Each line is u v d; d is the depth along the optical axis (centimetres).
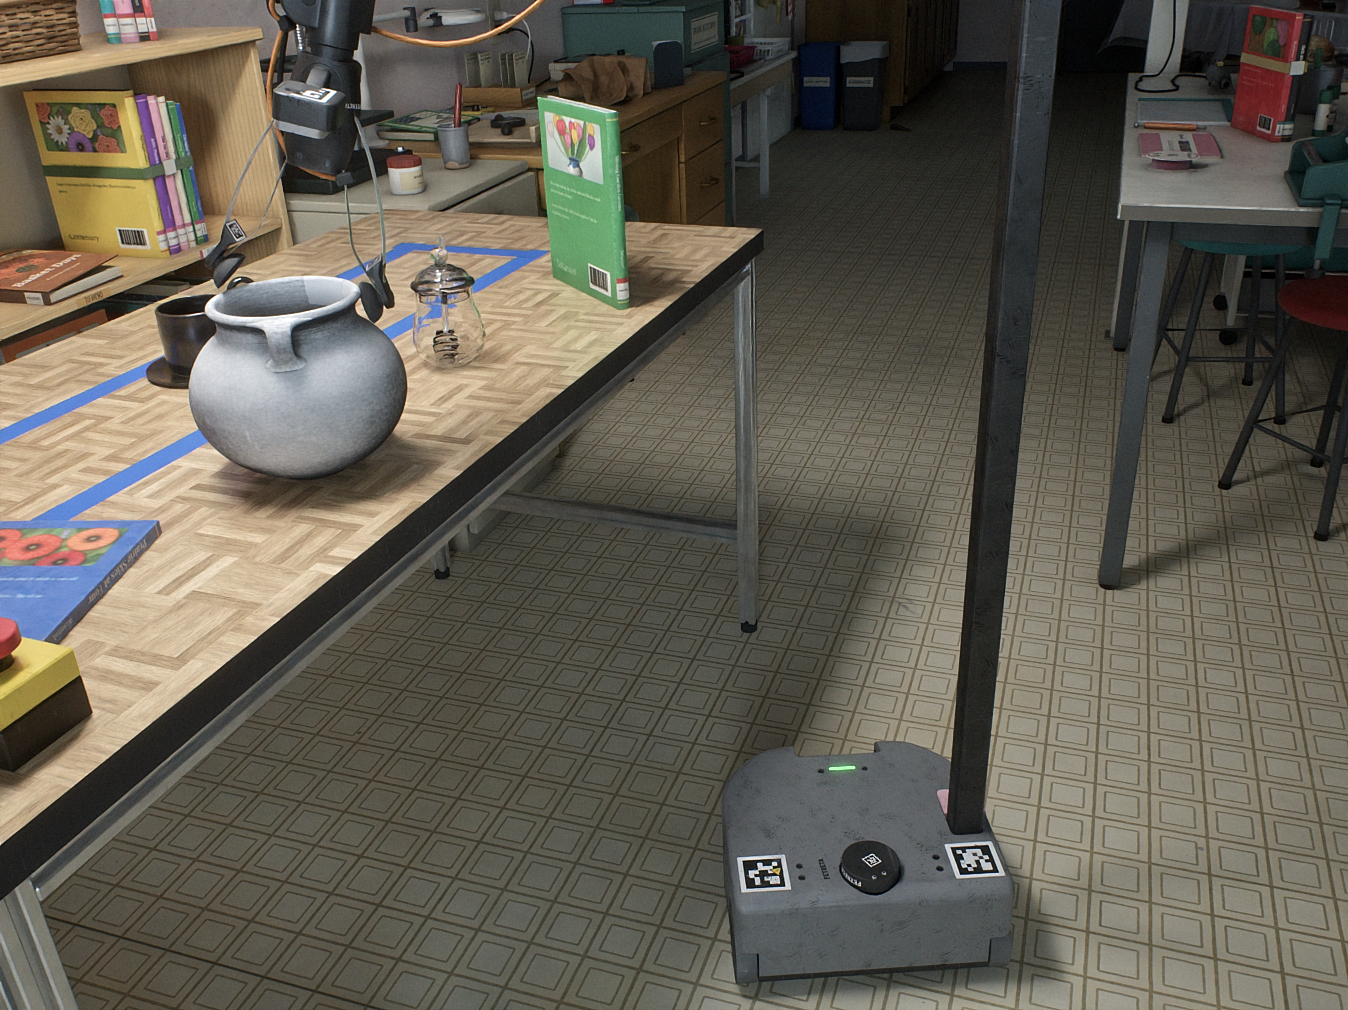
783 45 538.7
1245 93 245.8
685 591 240.6
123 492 114.4
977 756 147.6
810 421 315.5
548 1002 151.9
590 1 401.8
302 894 170.4
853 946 147.7
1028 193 116.9
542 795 187.2
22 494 114.9
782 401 328.7
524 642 226.3
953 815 152.3
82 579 96.8
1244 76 245.9
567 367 140.3
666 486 284.0
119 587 98.1
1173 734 194.3
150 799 83.5
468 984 154.9
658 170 360.7
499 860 174.8
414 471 116.0
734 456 297.7
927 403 323.3
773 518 267.3
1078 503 267.8
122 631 91.9
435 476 114.8
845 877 146.8
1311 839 172.0
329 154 107.8
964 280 422.7
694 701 207.5
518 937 161.6
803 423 314.5
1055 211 506.0
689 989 152.8
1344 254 335.2
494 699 210.4
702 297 172.0
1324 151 203.8
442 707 209.0
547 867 173.2
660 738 198.8
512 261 183.2
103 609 95.0
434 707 209.1
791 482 283.2
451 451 119.9
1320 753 188.6
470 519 120.1
